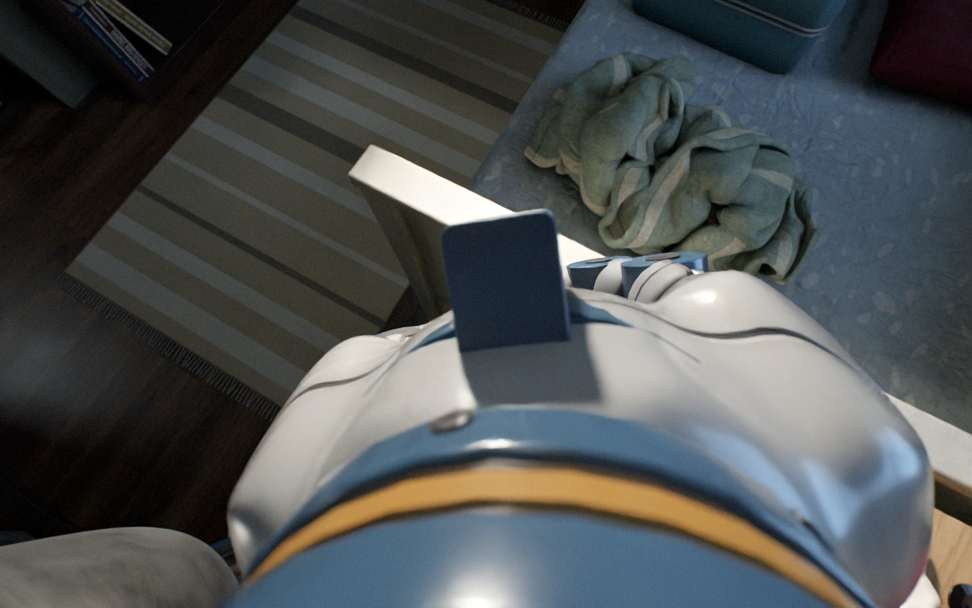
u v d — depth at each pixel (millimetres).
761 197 666
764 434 53
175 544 284
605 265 146
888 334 721
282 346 1279
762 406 59
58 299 1344
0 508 1179
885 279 747
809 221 694
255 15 1647
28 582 197
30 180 1467
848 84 861
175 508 1168
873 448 57
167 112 1531
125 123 1523
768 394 62
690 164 677
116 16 1331
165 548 274
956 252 758
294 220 1394
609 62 759
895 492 56
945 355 709
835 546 50
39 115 1541
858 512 53
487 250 58
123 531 277
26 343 1307
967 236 765
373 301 1311
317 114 1506
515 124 855
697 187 668
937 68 773
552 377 52
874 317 729
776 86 863
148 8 1569
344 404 74
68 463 1207
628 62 776
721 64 882
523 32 1585
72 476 1198
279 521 64
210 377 1265
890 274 750
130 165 1474
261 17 1643
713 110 733
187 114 1527
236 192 1428
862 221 778
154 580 246
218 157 1467
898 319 727
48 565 212
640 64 772
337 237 1373
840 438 57
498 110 1492
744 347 69
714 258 695
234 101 1530
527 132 848
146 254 1373
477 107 1498
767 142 693
